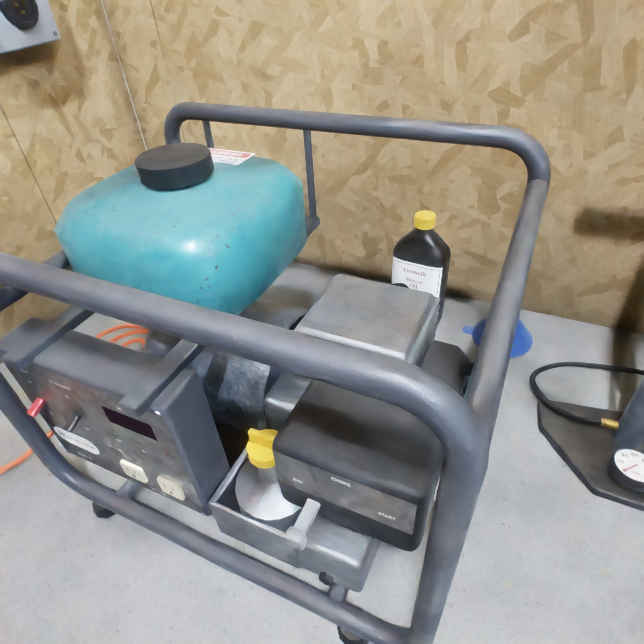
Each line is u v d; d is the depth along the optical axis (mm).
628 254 834
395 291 593
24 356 502
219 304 495
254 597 589
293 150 994
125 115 1091
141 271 477
